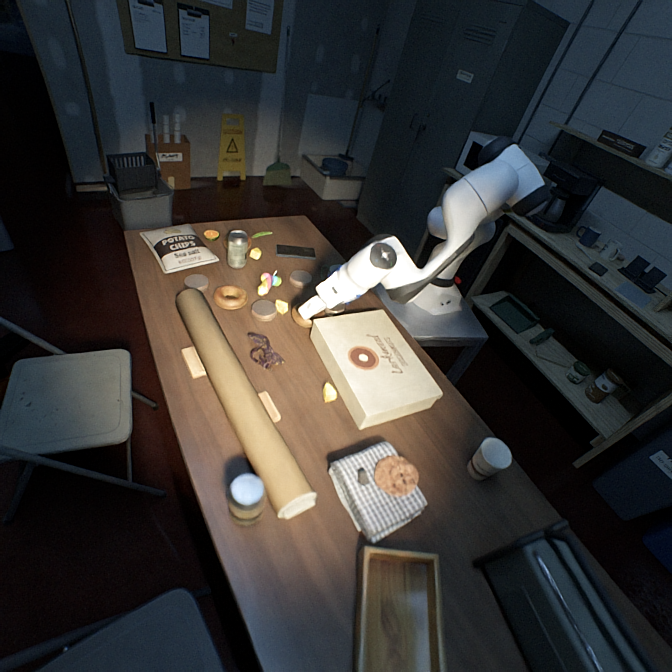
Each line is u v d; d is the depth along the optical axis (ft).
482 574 2.311
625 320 4.959
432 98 7.458
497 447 2.802
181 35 7.913
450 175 7.051
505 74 6.246
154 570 3.787
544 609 1.827
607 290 5.015
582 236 6.017
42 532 3.745
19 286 6.166
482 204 2.576
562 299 7.554
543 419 6.912
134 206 7.000
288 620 1.901
